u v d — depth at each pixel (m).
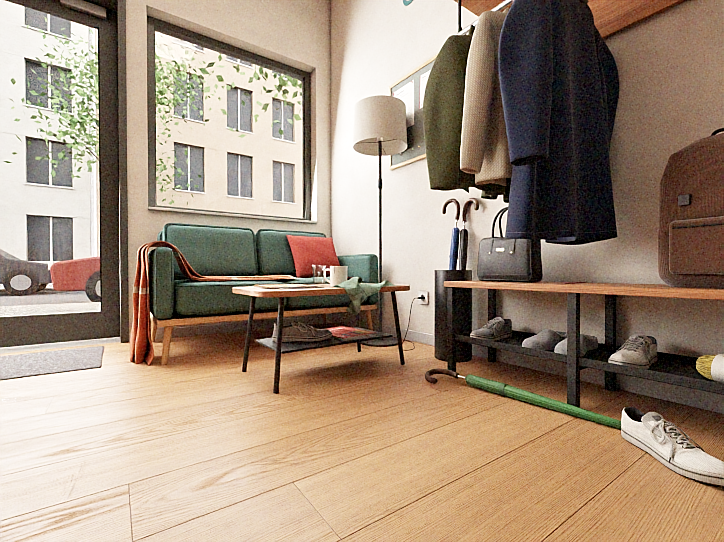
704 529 0.650
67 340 2.336
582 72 1.290
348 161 3.023
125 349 2.152
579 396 1.221
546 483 0.791
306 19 3.114
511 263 1.534
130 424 1.101
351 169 2.986
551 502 0.727
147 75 2.520
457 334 1.653
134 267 2.390
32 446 0.964
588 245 1.500
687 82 1.238
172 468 0.855
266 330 2.822
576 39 1.269
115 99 2.477
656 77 1.309
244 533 0.643
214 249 2.395
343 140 3.085
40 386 1.465
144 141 2.419
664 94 1.290
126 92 2.349
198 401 1.293
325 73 3.227
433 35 2.214
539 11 1.110
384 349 2.135
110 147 2.462
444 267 2.154
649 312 1.331
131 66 2.373
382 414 1.172
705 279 1.002
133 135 2.382
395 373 1.638
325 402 1.280
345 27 3.045
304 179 3.246
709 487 0.775
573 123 1.256
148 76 2.524
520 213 1.191
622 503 0.723
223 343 2.322
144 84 2.417
